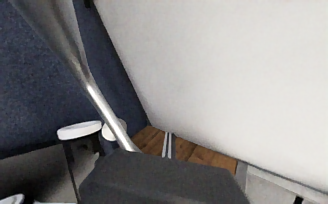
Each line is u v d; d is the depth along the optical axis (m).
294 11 0.129
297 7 0.126
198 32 0.231
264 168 0.276
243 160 0.318
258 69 0.186
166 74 0.388
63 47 0.082
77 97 0.554
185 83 0.339
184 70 0.315
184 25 0.246
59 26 0.061
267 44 0.162
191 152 0.436
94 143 0.466
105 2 0.451
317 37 0.126
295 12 0.129
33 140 0.443
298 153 0.202
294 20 0.132
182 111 0.432
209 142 0.400
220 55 0.221
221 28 0.196
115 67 0.700
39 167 0.361
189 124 0.441
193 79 0.307
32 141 0.441
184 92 0.364
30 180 0.346
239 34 0.181
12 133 0.401
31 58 0.433
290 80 0.162
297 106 0.171
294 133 0.191
